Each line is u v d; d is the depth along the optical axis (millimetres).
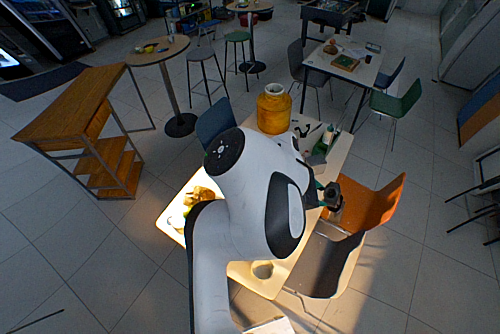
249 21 2799
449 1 5734
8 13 3486
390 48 4272
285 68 3443
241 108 2832
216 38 4304
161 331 1376
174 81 3293
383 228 1875
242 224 263
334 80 3260
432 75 3640
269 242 252
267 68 3440
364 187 1621
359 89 3141
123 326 1379
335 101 2936
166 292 1560
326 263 1286
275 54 3756
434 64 3955
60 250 1705
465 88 3326
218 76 3316
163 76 2057
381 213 1261
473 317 1404
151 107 2915
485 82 3060
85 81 1667
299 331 1404
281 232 254
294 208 283
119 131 2651
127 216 1946
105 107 1560
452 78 3335
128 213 1965
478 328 1371
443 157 2373
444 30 4652
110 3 4587
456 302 1456
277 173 287
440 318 1396
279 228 254
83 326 1376
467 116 2479
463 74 3206
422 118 2806
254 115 1645
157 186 2152
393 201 1193
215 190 1275
